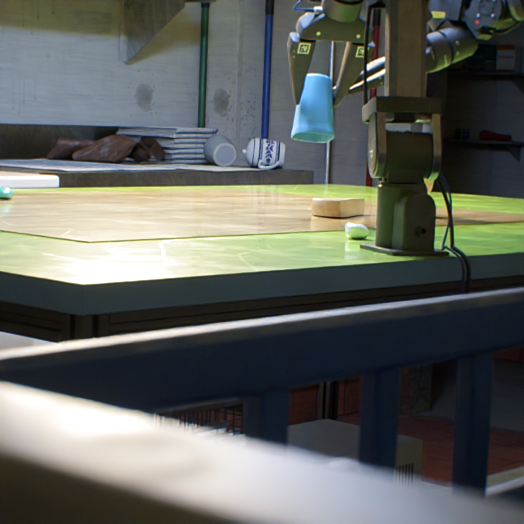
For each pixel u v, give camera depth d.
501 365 6.780
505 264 2.009
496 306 0.561
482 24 2.512
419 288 1.897
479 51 6.787
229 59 4.901
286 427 0.477
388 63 1.960
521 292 0.578
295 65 2.398
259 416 0.469
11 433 0.158
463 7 2.541
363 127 5.457
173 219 2.354
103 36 4.489
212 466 0.147
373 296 1.833
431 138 1.953
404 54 1.951
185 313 1.608
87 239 1.953
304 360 0.477
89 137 4.436
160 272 1.619
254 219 2.419
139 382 0.422
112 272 1.602
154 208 2.588
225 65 4.890
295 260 1.804
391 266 1.836
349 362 0.495
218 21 4.846
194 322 1.630
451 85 7.039
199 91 4.748
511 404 5.863
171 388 0.432
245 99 4.977
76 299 1.497
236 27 4.911
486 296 0.560
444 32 2.542
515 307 0.571
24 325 1.572
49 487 0.144
